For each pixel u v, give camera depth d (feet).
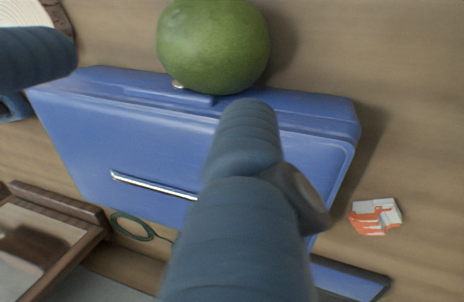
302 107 0.604
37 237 1.615
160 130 0.628
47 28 0.236
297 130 0.529
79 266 1.887
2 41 0.187
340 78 0.663
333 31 0.604
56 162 1.491
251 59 0.533
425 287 1.049
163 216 0.891
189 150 0.636
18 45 0.196
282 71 0.704
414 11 0.532
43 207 1.817
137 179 0.777
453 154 0.683
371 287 1.101
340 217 0.971
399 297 1.151
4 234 1.635
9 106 1.151
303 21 0.613
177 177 0.723
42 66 0.215
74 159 0.861
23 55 0.198
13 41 0.194
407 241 0.929
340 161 0.514
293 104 0.619
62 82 0.741
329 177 0.544
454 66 0.565
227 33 0.490
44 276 1.420
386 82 0.632
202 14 0.487
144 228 1.604
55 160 1.480
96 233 1.640
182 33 0.499
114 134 0.701
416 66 0.590
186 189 0.744
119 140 0.710
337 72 0.657
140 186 0.772
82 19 0.825
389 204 0.812
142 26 0.767
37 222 1.707
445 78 0.585
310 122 0.547
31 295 1.341
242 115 0.212
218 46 0.495
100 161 0.812
